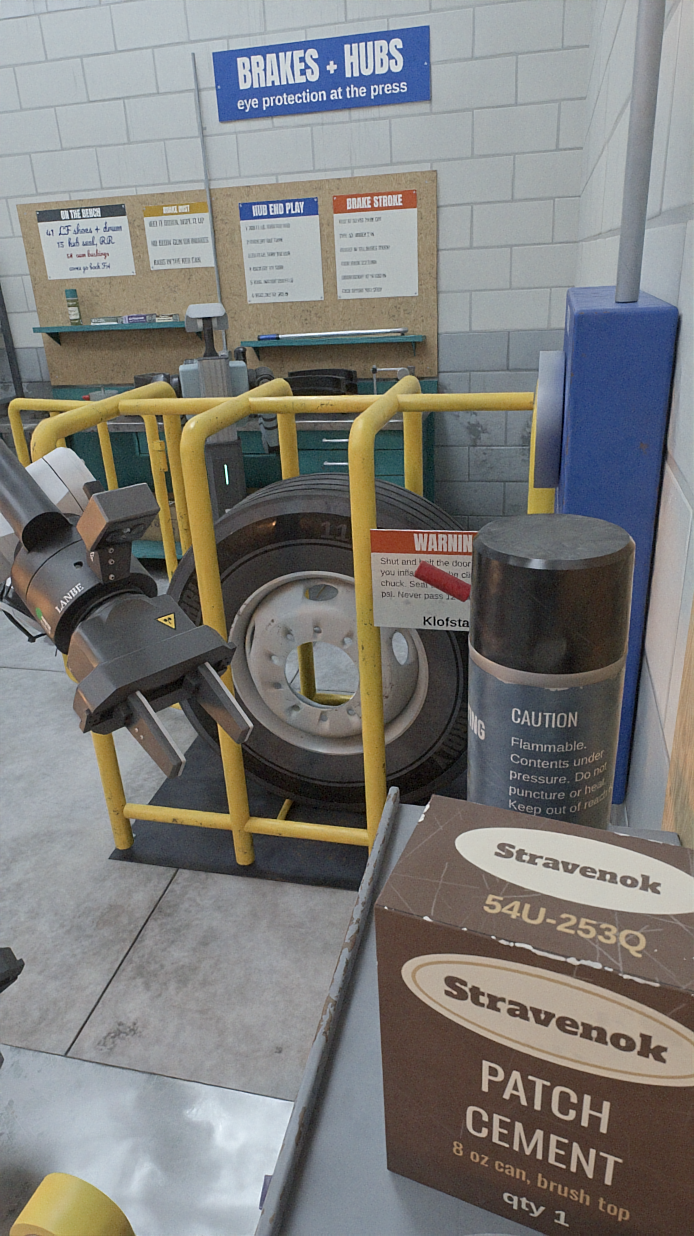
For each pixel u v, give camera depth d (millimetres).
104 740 2242
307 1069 324
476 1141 270
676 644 638
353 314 4357
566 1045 236
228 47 3992
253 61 3982
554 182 3905
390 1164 295
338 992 358
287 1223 283
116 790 2315
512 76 3769
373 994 370
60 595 570
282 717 2385
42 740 3048
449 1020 251
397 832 473
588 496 769
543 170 3895
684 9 774
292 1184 295
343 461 4005
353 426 1744
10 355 4900
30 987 1989
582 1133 248
